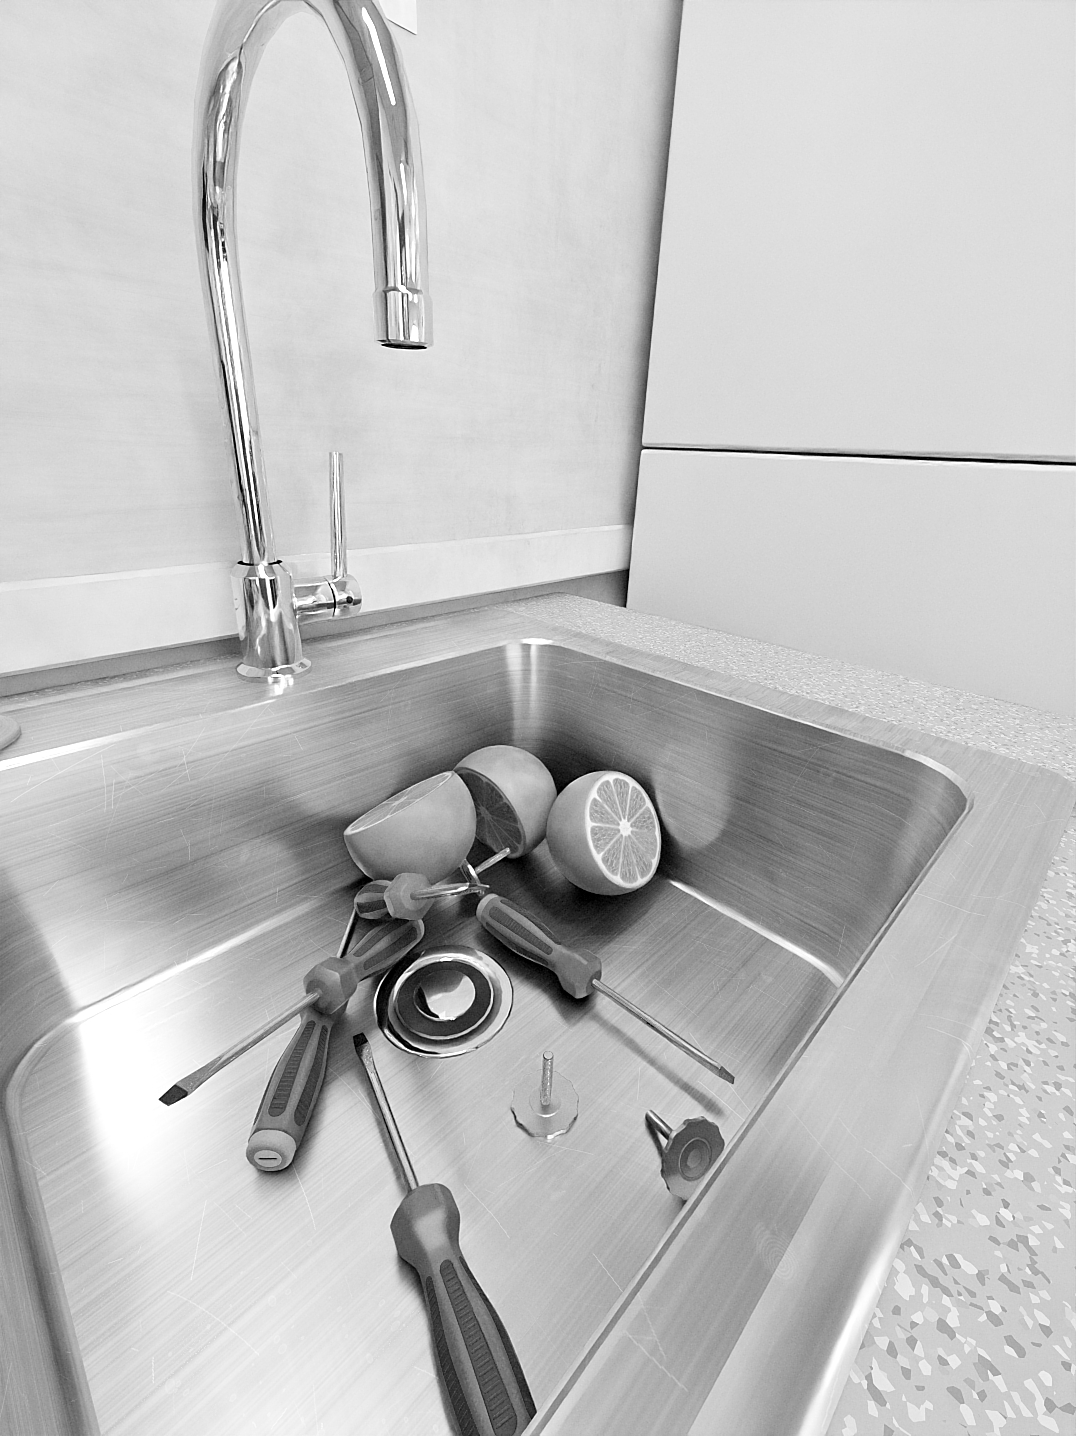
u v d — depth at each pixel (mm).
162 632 467
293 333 479
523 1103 346
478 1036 385
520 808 500
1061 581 514
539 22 540
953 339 523
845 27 520
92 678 455
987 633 560
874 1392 122
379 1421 234
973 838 299
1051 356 484
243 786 429
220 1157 317
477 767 513
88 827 368
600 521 797
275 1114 312
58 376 392
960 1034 195
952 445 542
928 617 589
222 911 440
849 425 594
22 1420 189
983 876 272
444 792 448
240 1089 350
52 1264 274
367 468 554
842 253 563
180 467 453
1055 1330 132
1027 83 456
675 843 526
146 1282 270
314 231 467
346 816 495
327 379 507
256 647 447
